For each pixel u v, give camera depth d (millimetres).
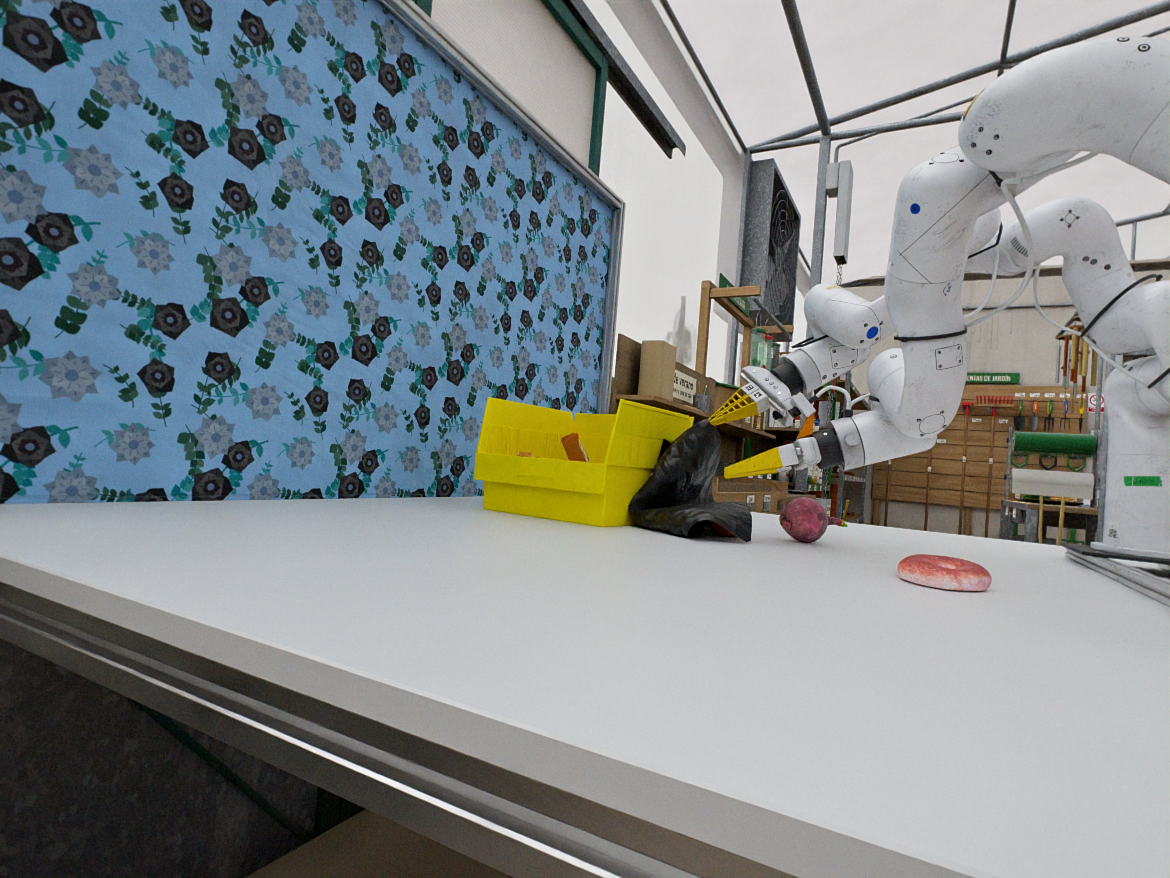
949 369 755
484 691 270
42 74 718
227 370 924
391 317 1195
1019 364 6087
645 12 2702
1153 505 963
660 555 729
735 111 3736
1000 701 312
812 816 191
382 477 1198
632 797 217
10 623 461
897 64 3443
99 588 389
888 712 284
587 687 285
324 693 290
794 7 2875
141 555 491
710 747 233
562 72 1899
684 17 2991
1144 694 344
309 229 1031
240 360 941
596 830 233
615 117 2515
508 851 250
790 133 3988
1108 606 629
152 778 983
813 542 1027
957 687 329
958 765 235
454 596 440
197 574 443
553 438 1306
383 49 1143
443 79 1282
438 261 1298
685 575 606
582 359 1850
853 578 675
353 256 1111
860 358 1059
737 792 202
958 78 3567
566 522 1021
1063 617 550
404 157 1202
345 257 1096
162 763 995
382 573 498
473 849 258
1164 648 461
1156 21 3310
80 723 894
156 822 992
